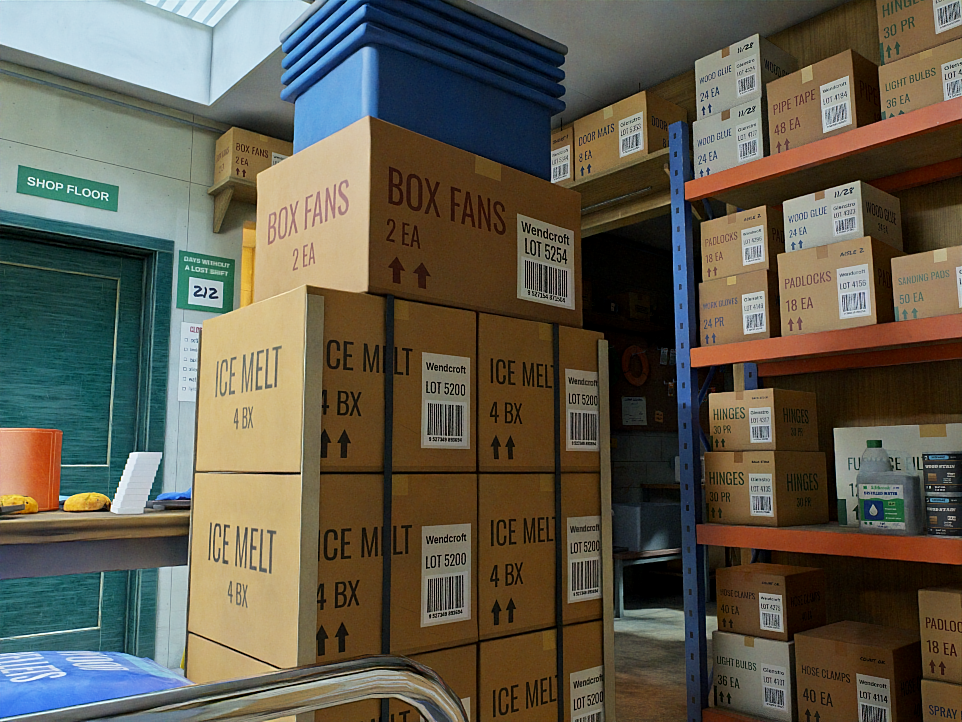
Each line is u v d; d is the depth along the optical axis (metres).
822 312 2.663
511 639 1.425
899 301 2.509
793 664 2.678
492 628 1.402
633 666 3.917
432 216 1.409
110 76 3.766
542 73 1.684
